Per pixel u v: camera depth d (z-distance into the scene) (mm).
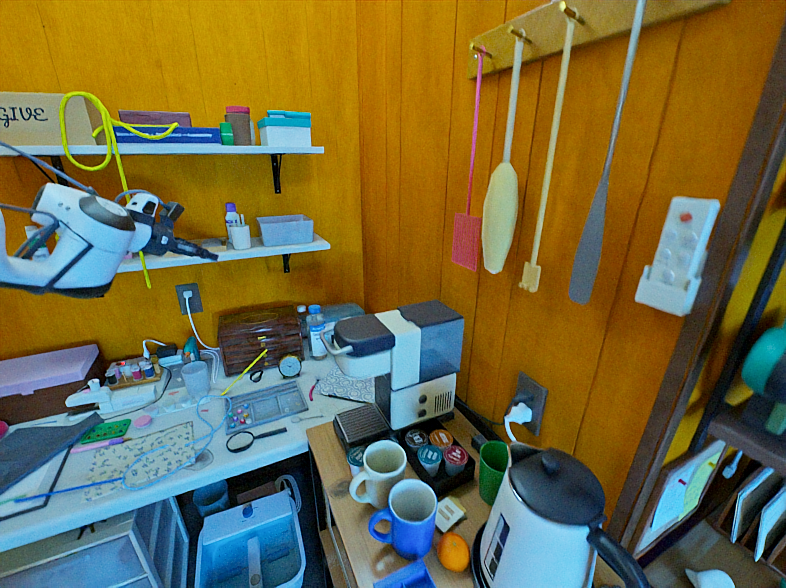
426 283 983
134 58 926
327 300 1434
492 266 641
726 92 346
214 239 1091
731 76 340
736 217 351
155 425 904
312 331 1155
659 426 455
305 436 872
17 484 720
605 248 492
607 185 435
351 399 1008
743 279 398
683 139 386
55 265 564
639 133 427
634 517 511
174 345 1183
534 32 520
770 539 591
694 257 377
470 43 649
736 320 434
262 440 859
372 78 1089
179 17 937
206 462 794
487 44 610
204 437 863
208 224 1146
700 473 587
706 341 395
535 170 581
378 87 1061
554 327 597
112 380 1040
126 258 954
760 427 401
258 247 1078
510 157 626
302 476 1600
